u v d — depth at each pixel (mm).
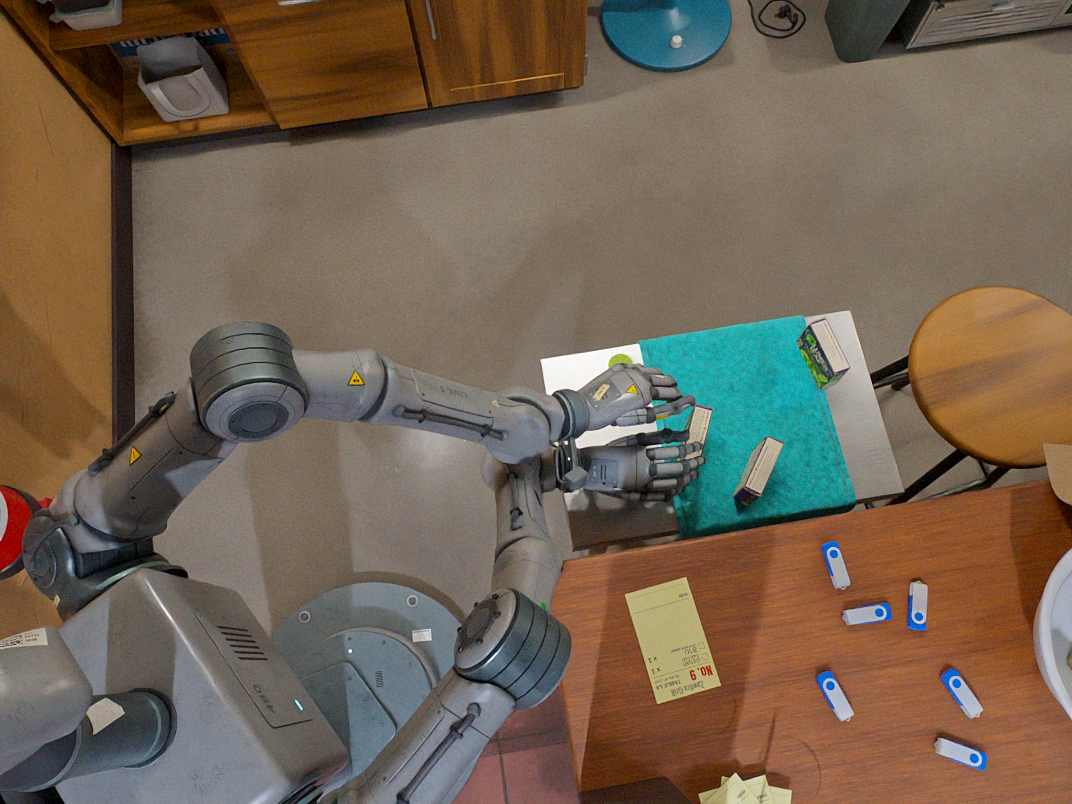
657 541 1909
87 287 1901
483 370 2041
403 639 1750
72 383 1769
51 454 1647
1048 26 2295
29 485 1557
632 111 2268
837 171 2205
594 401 1006
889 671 910
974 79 2290
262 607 1872
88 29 1832
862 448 1209
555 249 2141
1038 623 807
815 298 2093
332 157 2232
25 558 797
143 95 2180
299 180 2211
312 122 2158
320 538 1918
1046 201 2172
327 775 856
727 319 2077
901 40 2333
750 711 899
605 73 2307
